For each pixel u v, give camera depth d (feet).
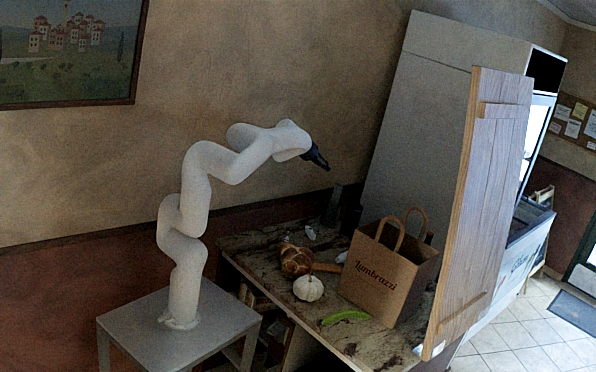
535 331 10.410
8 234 4.118
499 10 8.689
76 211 4.570
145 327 4.551
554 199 13.079
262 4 5.002
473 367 8.888
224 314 5.039
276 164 6.282
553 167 13.001
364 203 7.641
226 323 4.906
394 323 4.978
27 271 4.415
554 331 10.507
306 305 5.152
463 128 6.161
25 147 3.915
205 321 4.861
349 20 6.002
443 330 4.418
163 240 4.476
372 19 6.287
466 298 4.789
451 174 6.392
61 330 5.009
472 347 9.524
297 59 5.711
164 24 4.349
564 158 12.701
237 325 4.915
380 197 7.383
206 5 4.557
